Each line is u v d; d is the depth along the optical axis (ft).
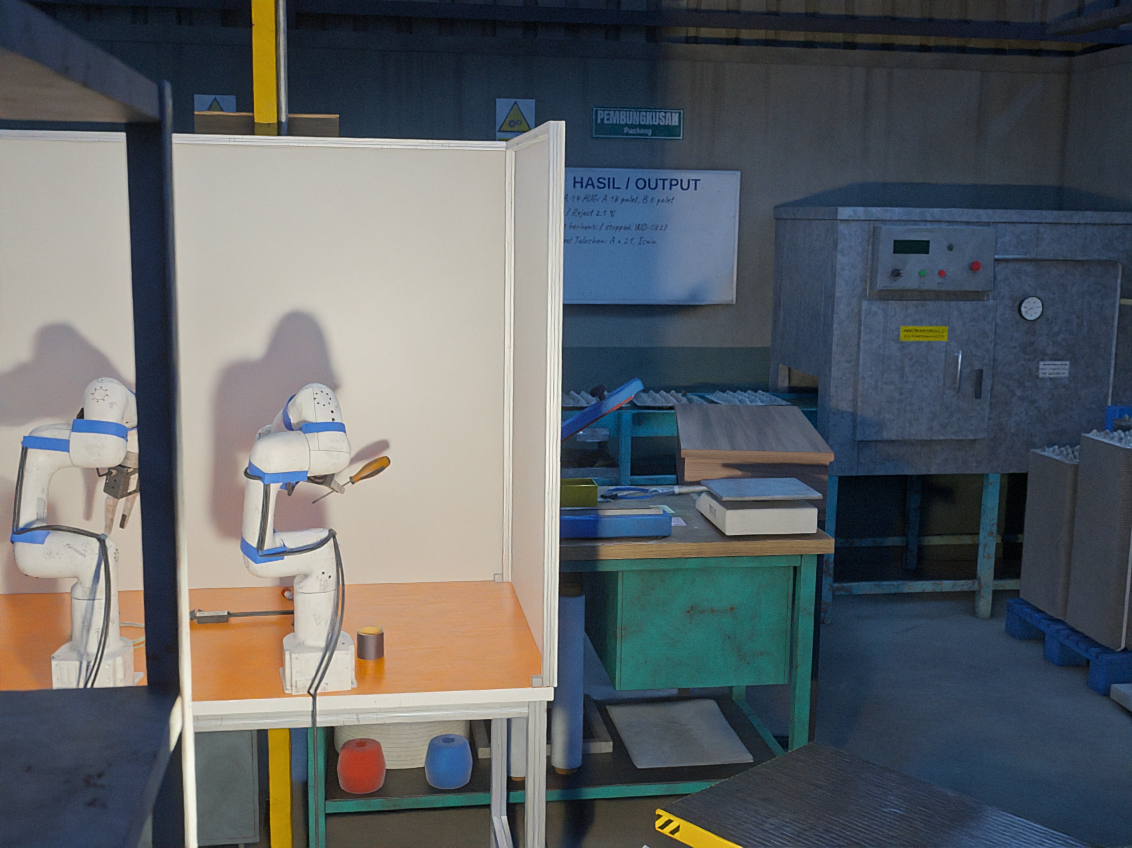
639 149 19.064
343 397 9.637
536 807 7.969
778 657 11.081
